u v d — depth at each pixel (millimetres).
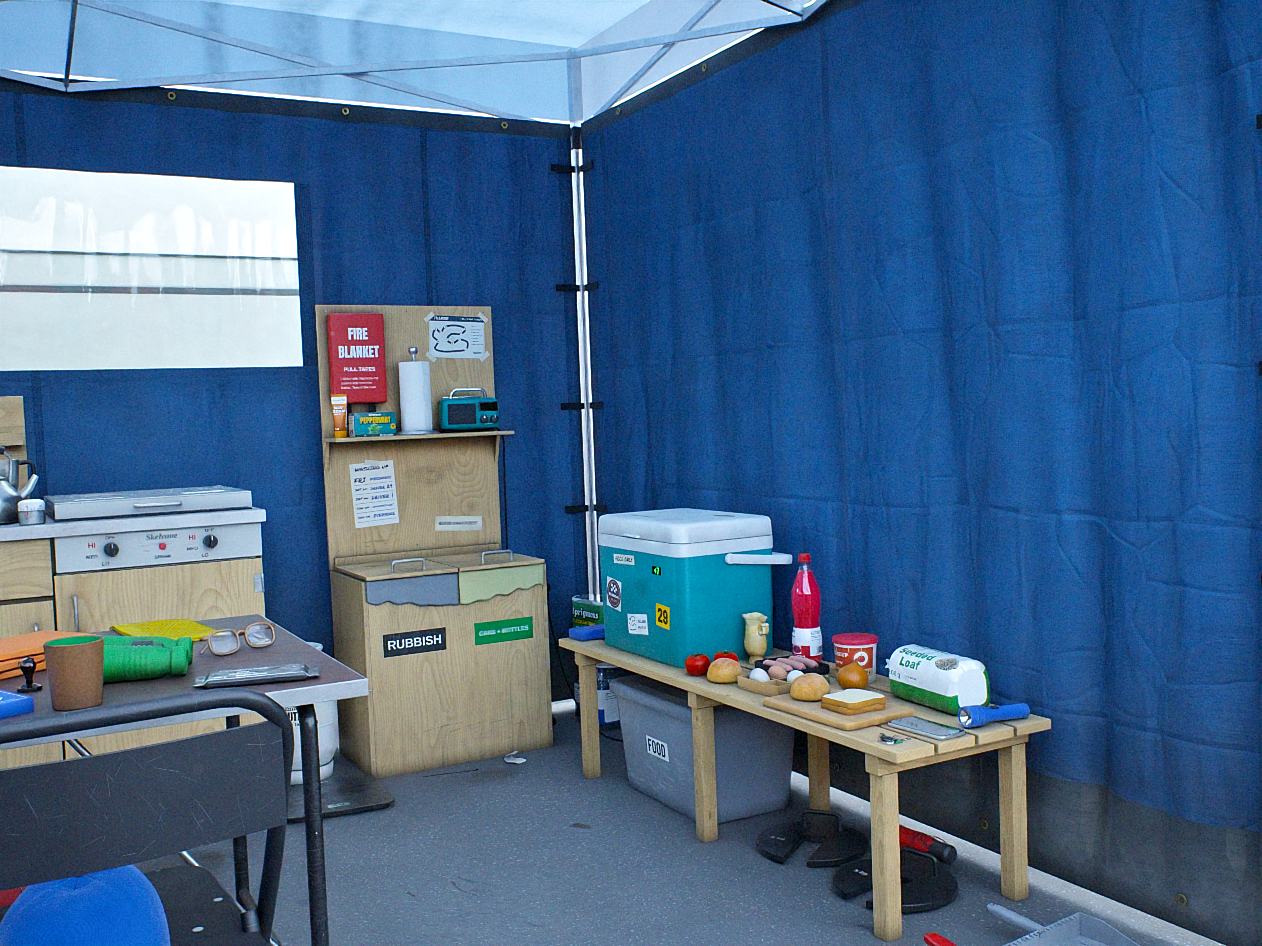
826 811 2960
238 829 1319
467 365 4084
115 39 3639
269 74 3812
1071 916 2352
